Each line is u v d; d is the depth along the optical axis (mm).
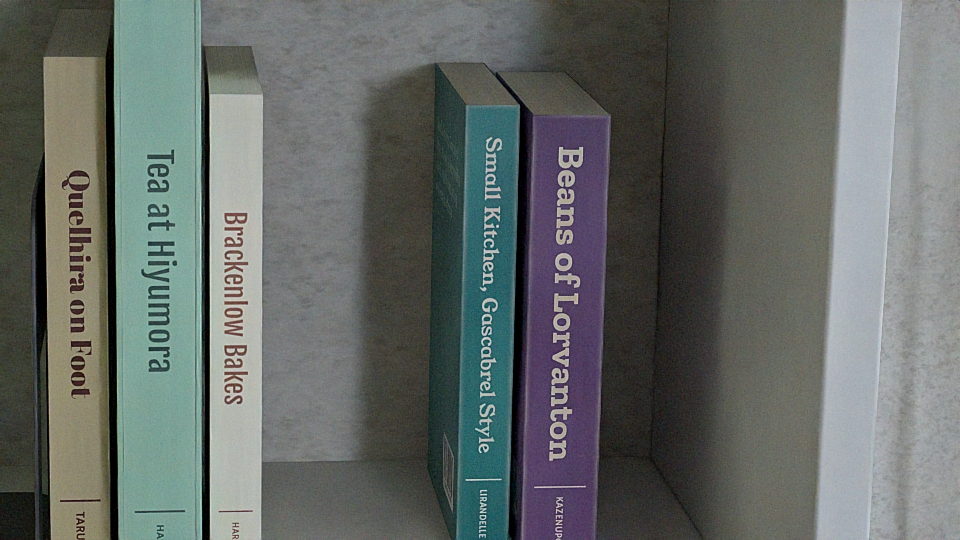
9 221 1058
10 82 1044
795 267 860
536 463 968
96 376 911
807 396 845
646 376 1108
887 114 808
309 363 1088
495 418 973
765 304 904
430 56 1064
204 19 1048
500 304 962
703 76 1007
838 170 810
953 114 1114
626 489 1068
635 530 1016
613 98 1078
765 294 904
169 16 858
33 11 1039
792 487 866
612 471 1092
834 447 832
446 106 1008
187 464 895
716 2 982
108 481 921
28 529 994
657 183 1089
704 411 1008
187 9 858
